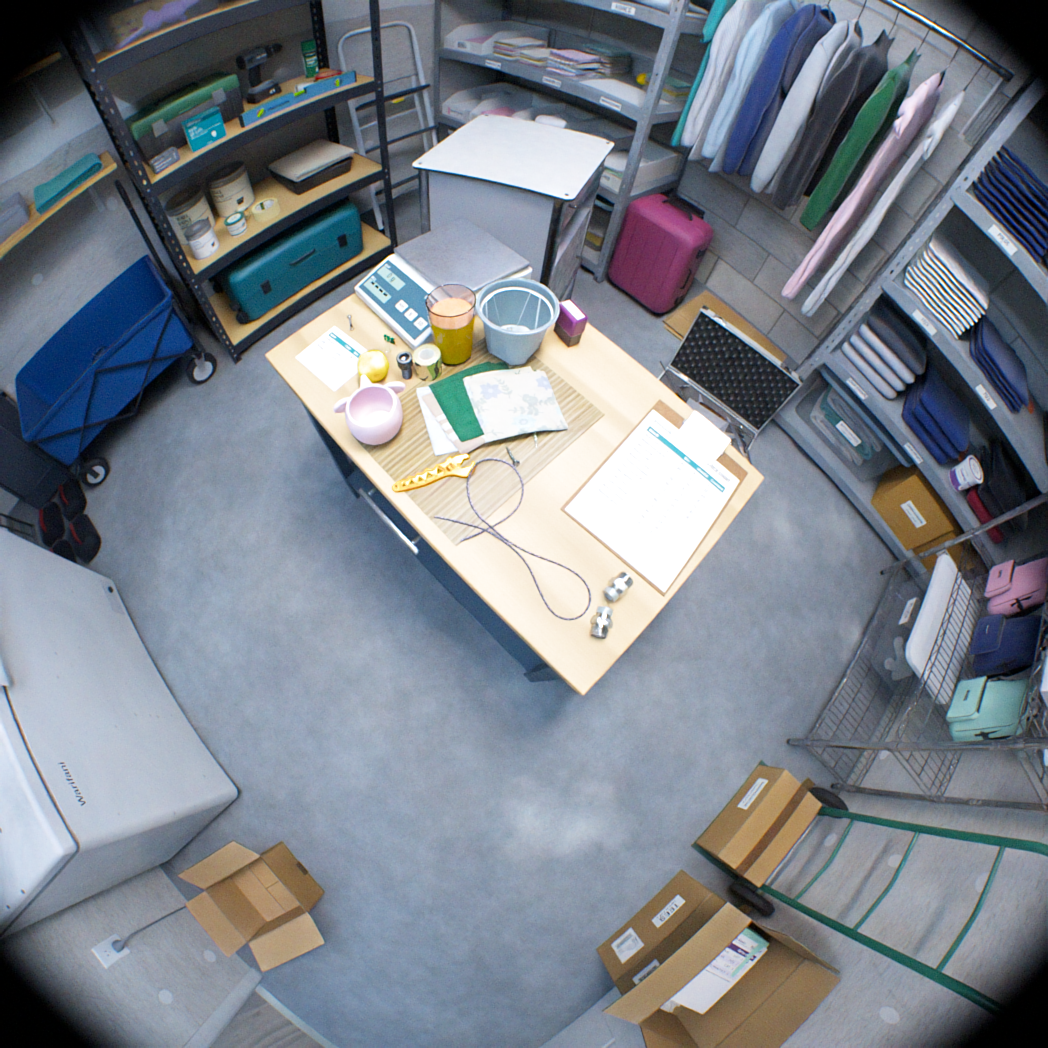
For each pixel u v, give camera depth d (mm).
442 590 1486
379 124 1261
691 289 2082
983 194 601
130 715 908
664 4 776
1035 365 955
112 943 562
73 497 1331
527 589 752
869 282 1370
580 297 1966
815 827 1300
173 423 1577
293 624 1394
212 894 902
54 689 658
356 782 1254
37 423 973
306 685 1336
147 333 1206
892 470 1665
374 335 890
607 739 1379
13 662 561
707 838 1233
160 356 1328
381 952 1042
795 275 1270
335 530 1512
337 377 847
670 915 1043
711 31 738
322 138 1504
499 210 1035
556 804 1295
